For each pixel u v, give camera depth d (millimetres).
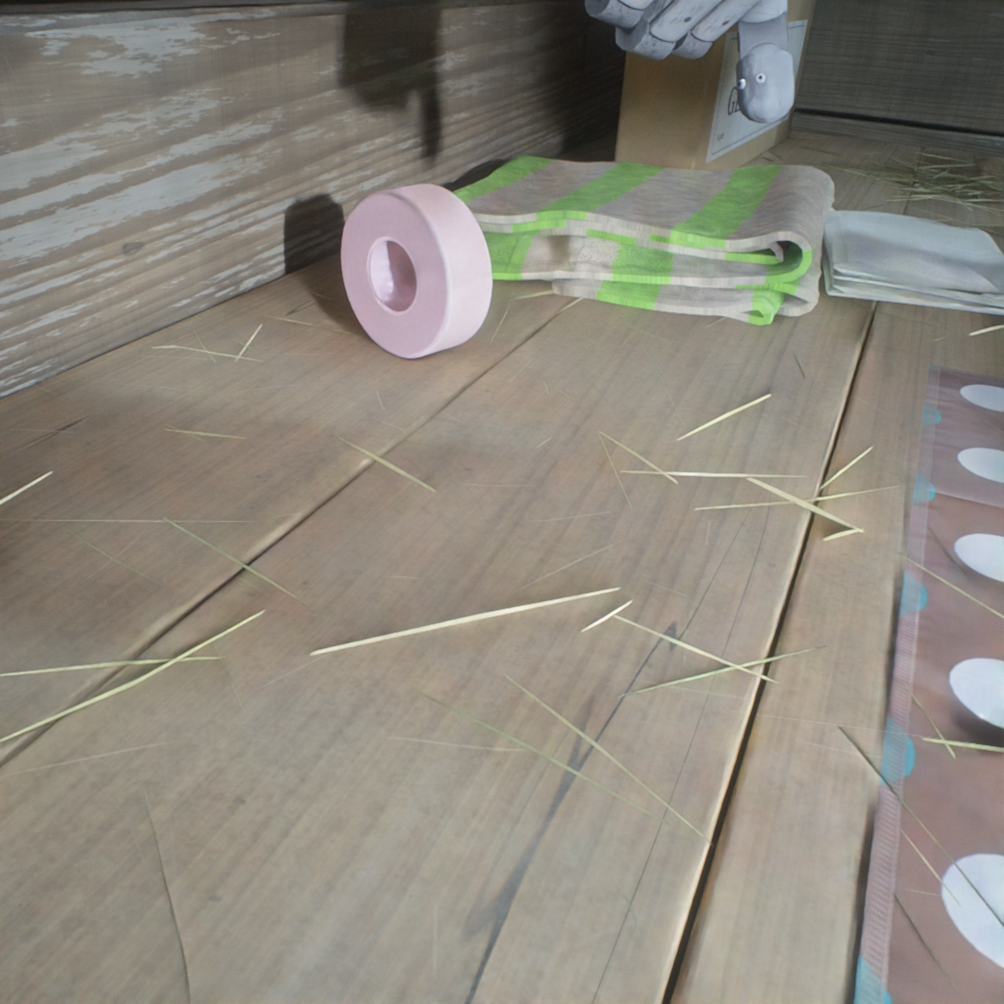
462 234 385
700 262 501
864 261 535
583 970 172
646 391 401
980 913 187
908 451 368
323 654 243
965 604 279
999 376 443
